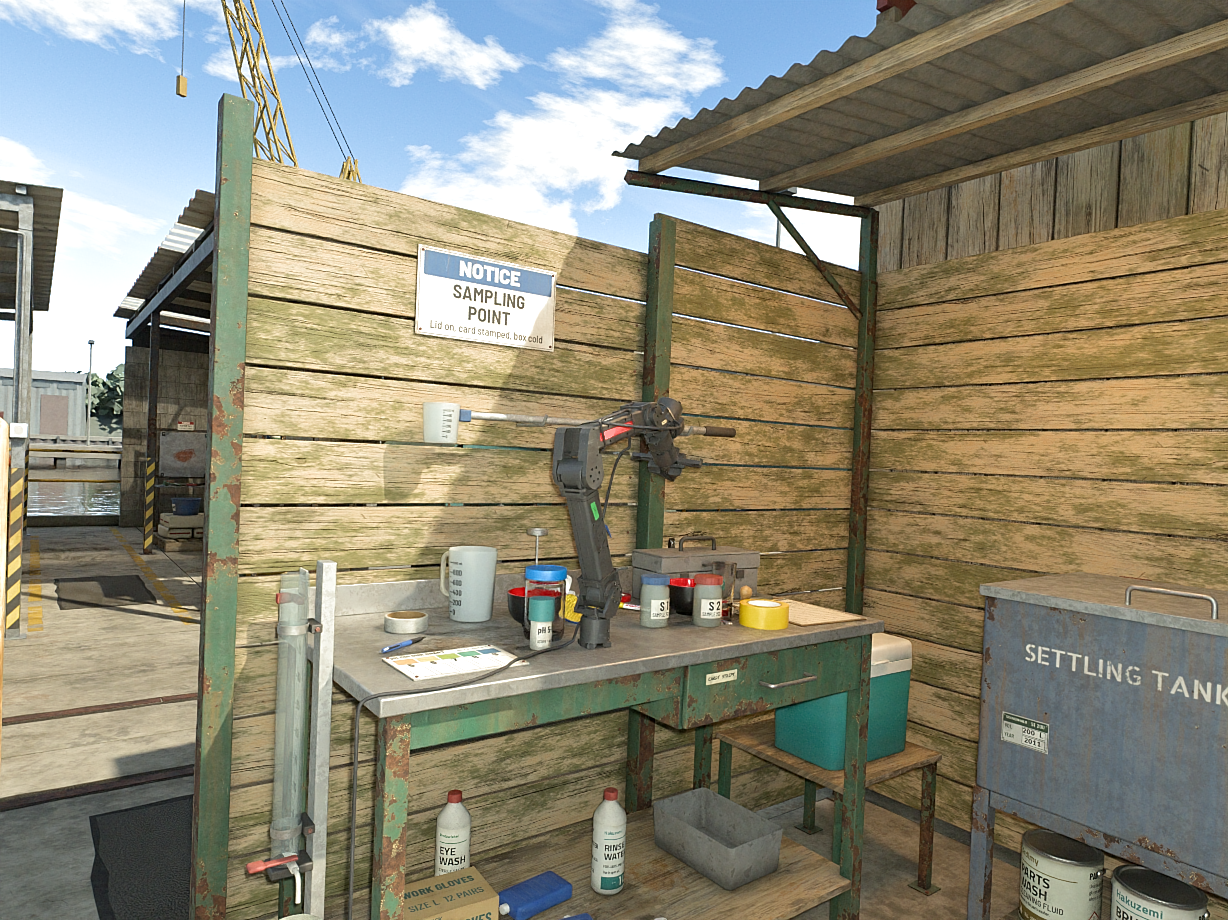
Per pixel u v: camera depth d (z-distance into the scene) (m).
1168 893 1.769
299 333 1.763
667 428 1.570
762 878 1.964
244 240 1.630
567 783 2.250
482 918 1.643
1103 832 1.723
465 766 2.051
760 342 2.667
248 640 1.721
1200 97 2.098
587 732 2.286
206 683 1.617
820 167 2.454
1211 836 1.565
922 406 2.834
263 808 1.752
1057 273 2.471
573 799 2.265
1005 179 2.707
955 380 2.737
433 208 1.942
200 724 1.622
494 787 2.106
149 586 6.714
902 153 2.447
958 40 1.550
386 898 1.230
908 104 2.044
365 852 1.897
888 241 3.074
